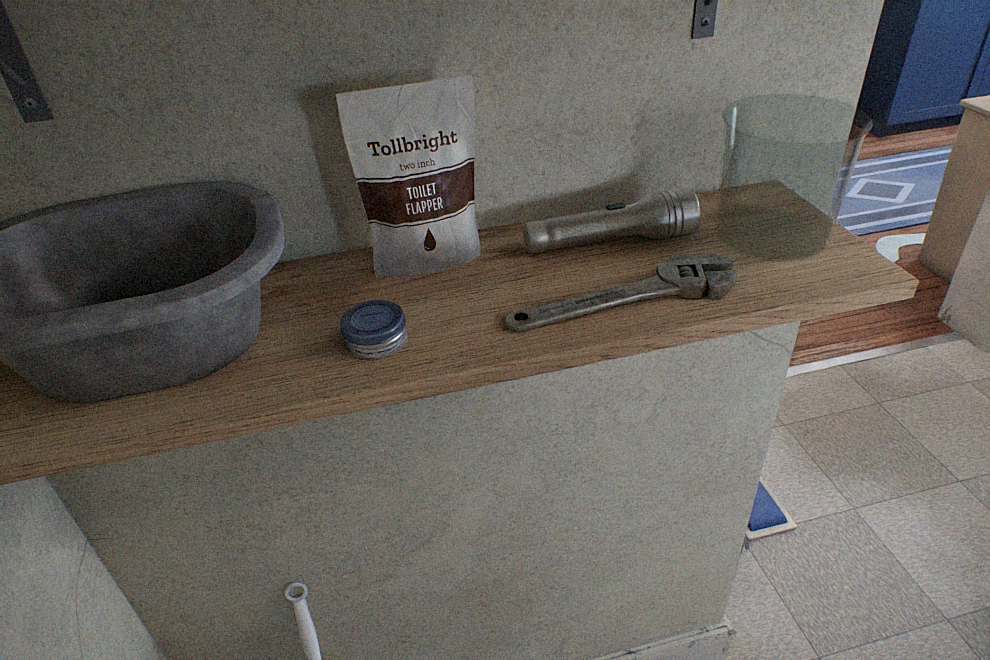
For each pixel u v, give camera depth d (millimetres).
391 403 522
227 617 961
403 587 1021
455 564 1020
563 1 597
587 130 672
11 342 429
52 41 522
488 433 879
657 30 632
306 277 643
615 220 642
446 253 627
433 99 559
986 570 1549
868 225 2800
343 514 899
